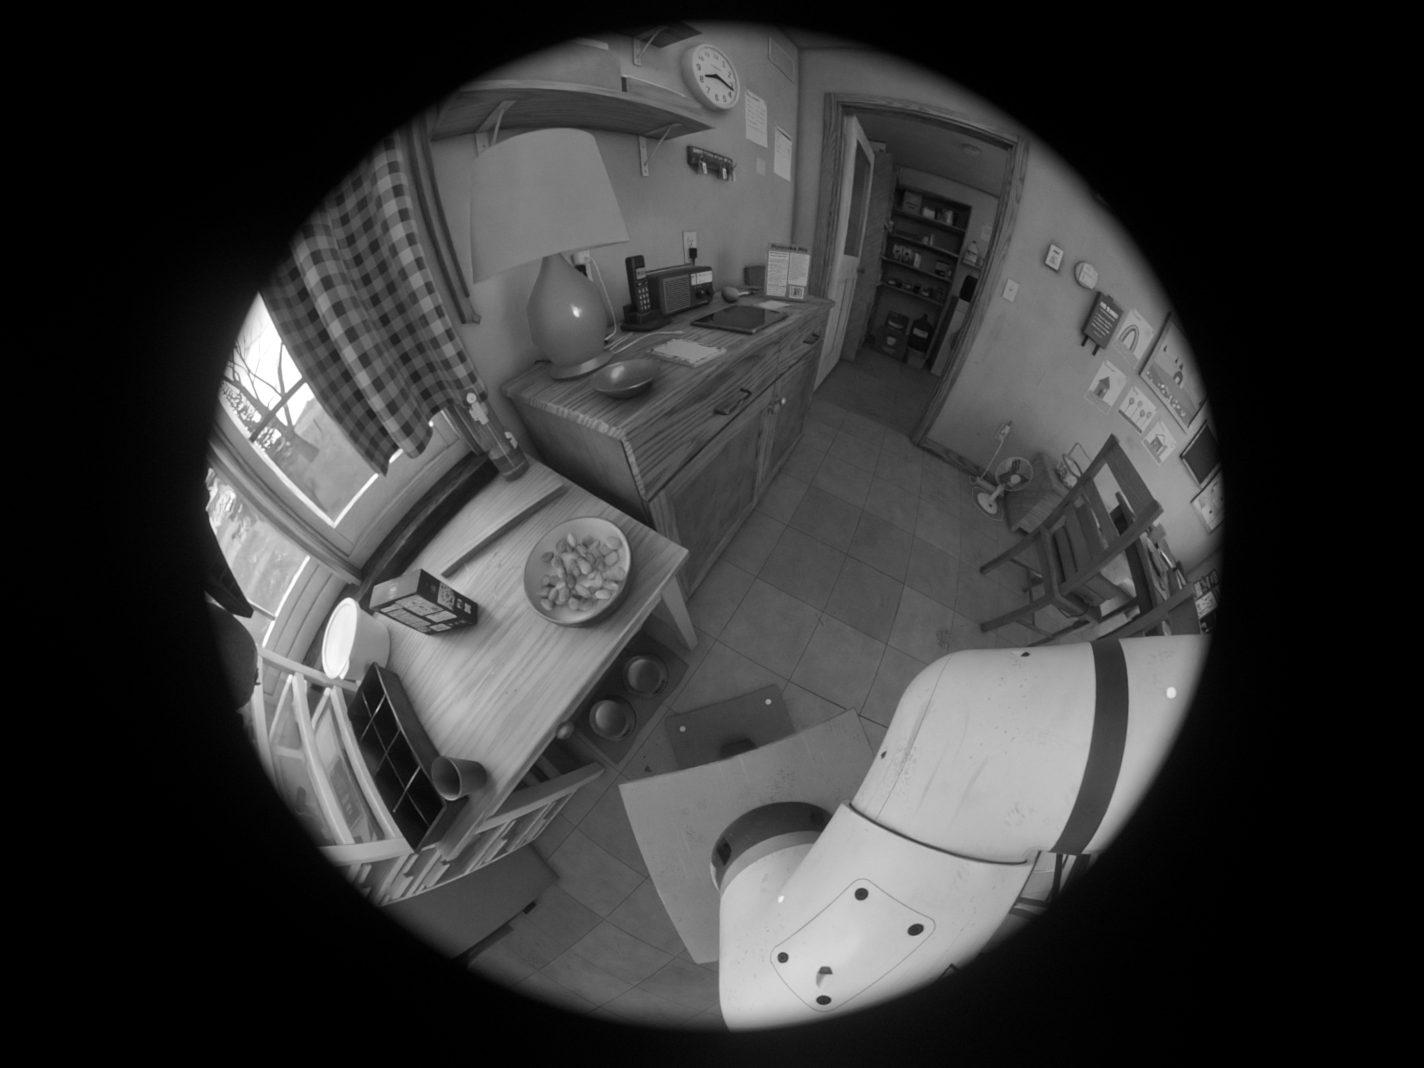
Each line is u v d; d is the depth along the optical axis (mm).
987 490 1420
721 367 461
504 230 177
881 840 67
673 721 822
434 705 261
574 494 493
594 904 375
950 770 76
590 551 403
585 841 545
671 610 557
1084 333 445
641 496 495
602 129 212
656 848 185
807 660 944
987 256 600
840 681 889
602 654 333
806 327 770
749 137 444
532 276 398
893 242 1924
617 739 769
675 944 282
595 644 341
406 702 243
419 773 165
